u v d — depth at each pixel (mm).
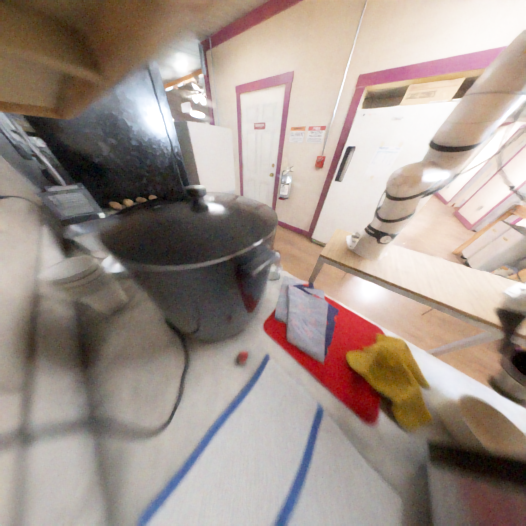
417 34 1125
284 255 2151
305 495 205
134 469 217
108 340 354
